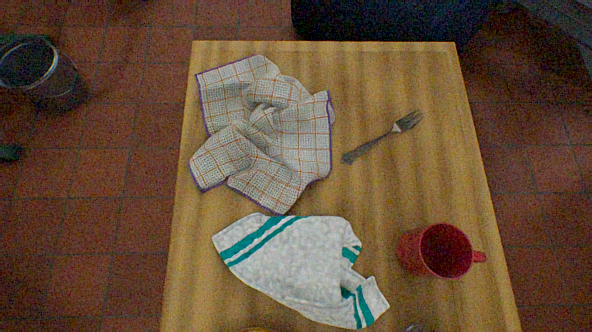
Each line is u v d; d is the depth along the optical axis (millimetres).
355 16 1299
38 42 1338
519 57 1657
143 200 1342
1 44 1536
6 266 1238
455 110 623
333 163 577
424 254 523
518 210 1377
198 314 487
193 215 538
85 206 1326
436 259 521
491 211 556
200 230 530
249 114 586
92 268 1245
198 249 519
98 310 1196
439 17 1154
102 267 1248
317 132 594
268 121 544
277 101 574
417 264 451
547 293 1265
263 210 544
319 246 497
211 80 626
